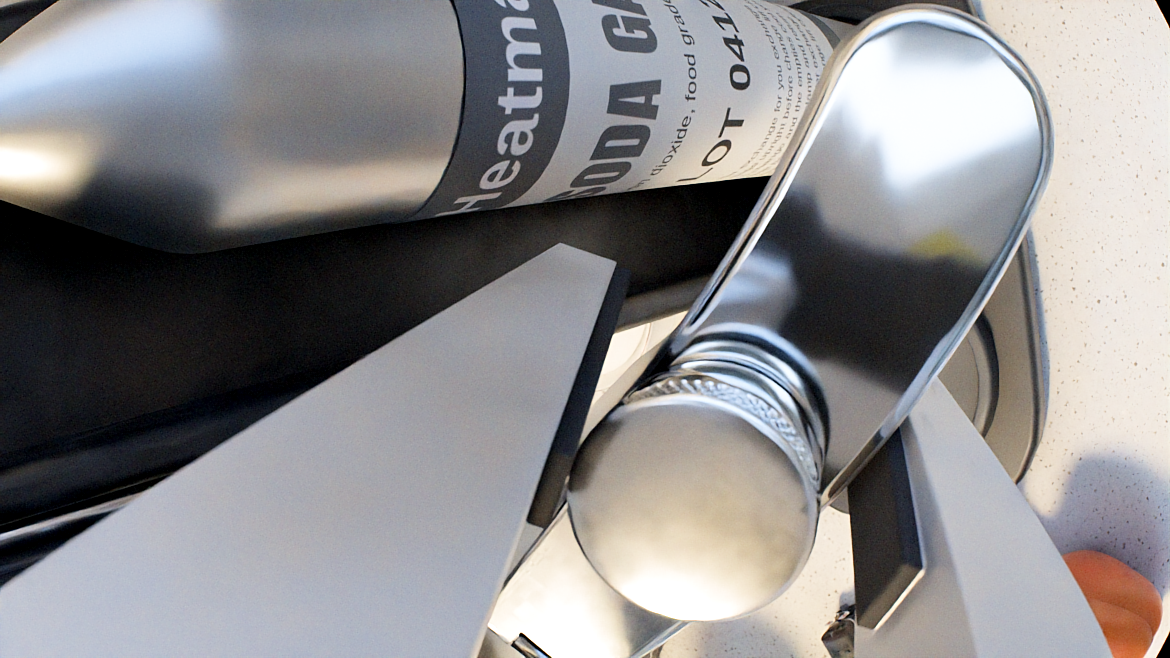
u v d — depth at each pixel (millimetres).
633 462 67
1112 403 283
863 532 72
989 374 296
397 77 135
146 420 147
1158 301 260
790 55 229
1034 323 292
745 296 73
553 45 160
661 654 497
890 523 67
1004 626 50
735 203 324
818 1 322
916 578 62
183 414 144
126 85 107
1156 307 261
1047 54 274
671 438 65
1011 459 303
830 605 402
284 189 130
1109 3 243
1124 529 282
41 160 106
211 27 111
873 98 65
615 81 174
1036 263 299
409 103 138
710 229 310
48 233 148
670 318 403
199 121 113
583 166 183
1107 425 285
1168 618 256
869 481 75
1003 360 299
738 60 208
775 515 64
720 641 460
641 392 69
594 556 71
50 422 146
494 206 182
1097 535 293
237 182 122
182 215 123
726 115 209
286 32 119
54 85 102
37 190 110
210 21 111
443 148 149
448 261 223
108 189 114
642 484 67
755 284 72
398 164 144
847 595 394
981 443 75
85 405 152
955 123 63
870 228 67
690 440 65
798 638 420
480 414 57
